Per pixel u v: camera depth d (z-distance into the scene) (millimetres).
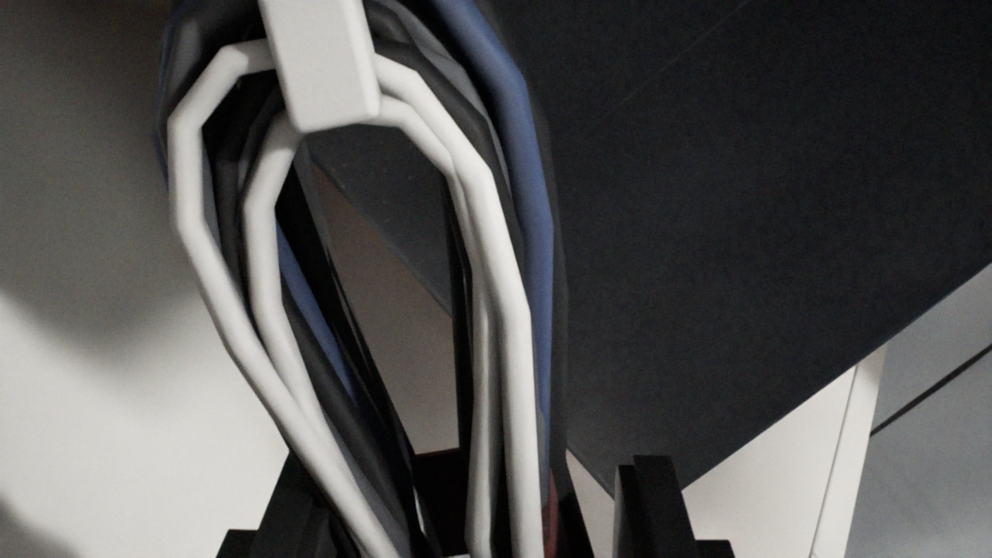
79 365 386
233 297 184
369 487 197
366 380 205
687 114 383
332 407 194
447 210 194
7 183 407
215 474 399
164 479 384
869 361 837
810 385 397
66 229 414
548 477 201
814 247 385
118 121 462
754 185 384
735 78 377
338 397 194
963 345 947
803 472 676
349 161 413
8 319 377
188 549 375
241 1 172
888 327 386
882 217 378
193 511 385
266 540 181
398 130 406
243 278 186
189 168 177
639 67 383
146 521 370
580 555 214
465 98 174
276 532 184
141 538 366
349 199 417
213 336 434
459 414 205
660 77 382
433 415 491
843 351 391
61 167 428
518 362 180
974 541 985
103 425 380
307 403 190
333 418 194
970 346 946
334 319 202
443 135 171
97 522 358
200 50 175
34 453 356
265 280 184
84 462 367
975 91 361
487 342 181
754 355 398
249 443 417
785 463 667
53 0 474
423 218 412
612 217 397
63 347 386
